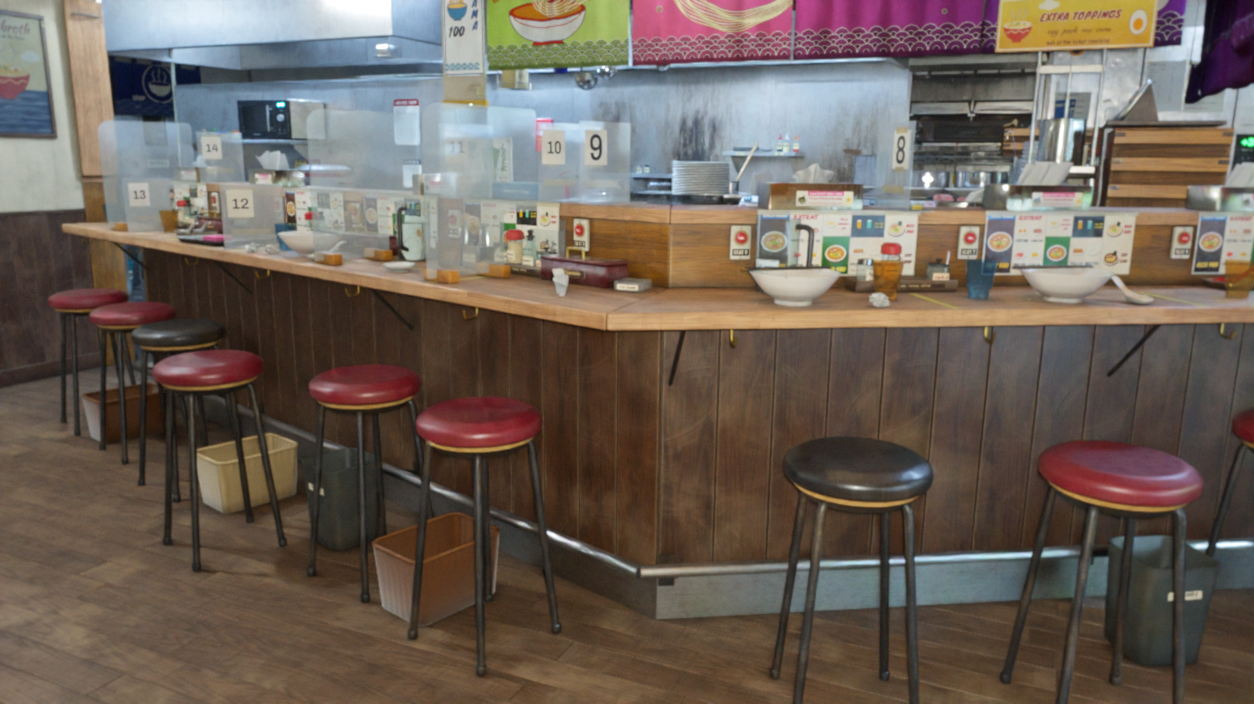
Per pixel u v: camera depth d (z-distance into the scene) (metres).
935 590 2.559
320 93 6.419
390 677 2.178
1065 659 1.903
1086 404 2.500
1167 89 5.535
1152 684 2.186
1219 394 2.545
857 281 2.291
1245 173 2.581
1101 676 2.218
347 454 3.030
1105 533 2.593
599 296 2.179
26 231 4.864
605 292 2.247
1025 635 2.407
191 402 2.671
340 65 7.103
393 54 5.372
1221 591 2.670
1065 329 2.443
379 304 3.153
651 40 4.014
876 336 2.379
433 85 6.015
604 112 7.971
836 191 2.355
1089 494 1.837
